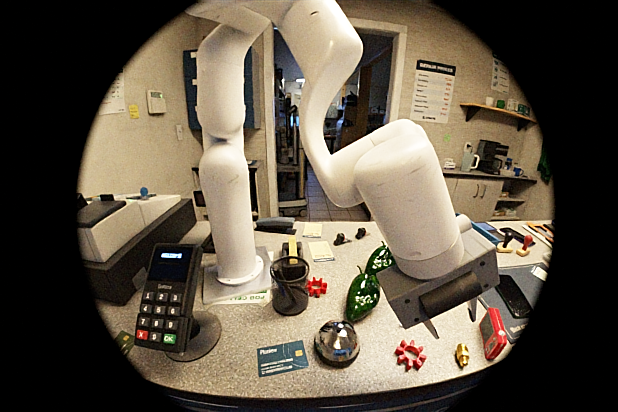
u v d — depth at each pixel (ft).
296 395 0.952
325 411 1.308
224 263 1.554
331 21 0.697
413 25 5.343
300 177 9.182
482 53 5.628
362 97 14.283
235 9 0.856
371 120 23.300
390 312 1.454
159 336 0.865
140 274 1.526
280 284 1.299
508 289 1.559
